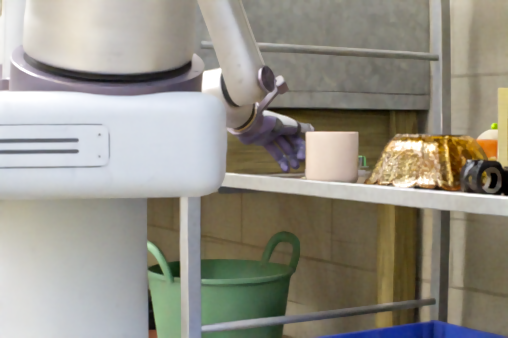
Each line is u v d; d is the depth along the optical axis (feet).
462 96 6.868
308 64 6.612
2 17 3.611
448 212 6.697
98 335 2.954
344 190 4.566
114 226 2.980
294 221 8.745
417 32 7.078
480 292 6.746
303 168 6.778
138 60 2.455
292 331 8.808
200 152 2.486
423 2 7.099
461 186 4.146
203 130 2.488
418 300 6.639
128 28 2.416
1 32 3.612
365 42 6.844
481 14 6.670
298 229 8.693
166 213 10.931
